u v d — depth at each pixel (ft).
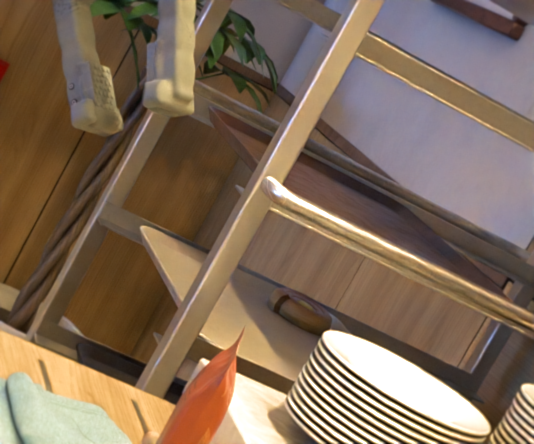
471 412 4.425
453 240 6.889
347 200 6.134
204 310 5.017
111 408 4.288
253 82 11.781
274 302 6.372
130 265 11.969
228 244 4.971
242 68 11.719
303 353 5.961
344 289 9.226
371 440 4.098
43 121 11.478
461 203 8.390
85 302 11.968
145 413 4.402
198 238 11.949
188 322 5.016
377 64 5.007
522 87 8.349
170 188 11.866
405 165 9.224
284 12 11.680
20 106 11.404
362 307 8.908
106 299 12.003
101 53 11.435
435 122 9.116
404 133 9.434
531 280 7.042
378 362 4.494
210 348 5.152
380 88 10.066
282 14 11.681
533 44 8.451
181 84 2.960
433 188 8.765
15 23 11.219
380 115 9.876
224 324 5.730
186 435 2.750
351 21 4.853
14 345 4.361
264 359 5.548
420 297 8.338
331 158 6.845
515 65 8.531
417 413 4.121
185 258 6.469
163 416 4.463
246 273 6.639
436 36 9.638
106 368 6.525
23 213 11.644
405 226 6.338
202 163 11.870
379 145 9.686
